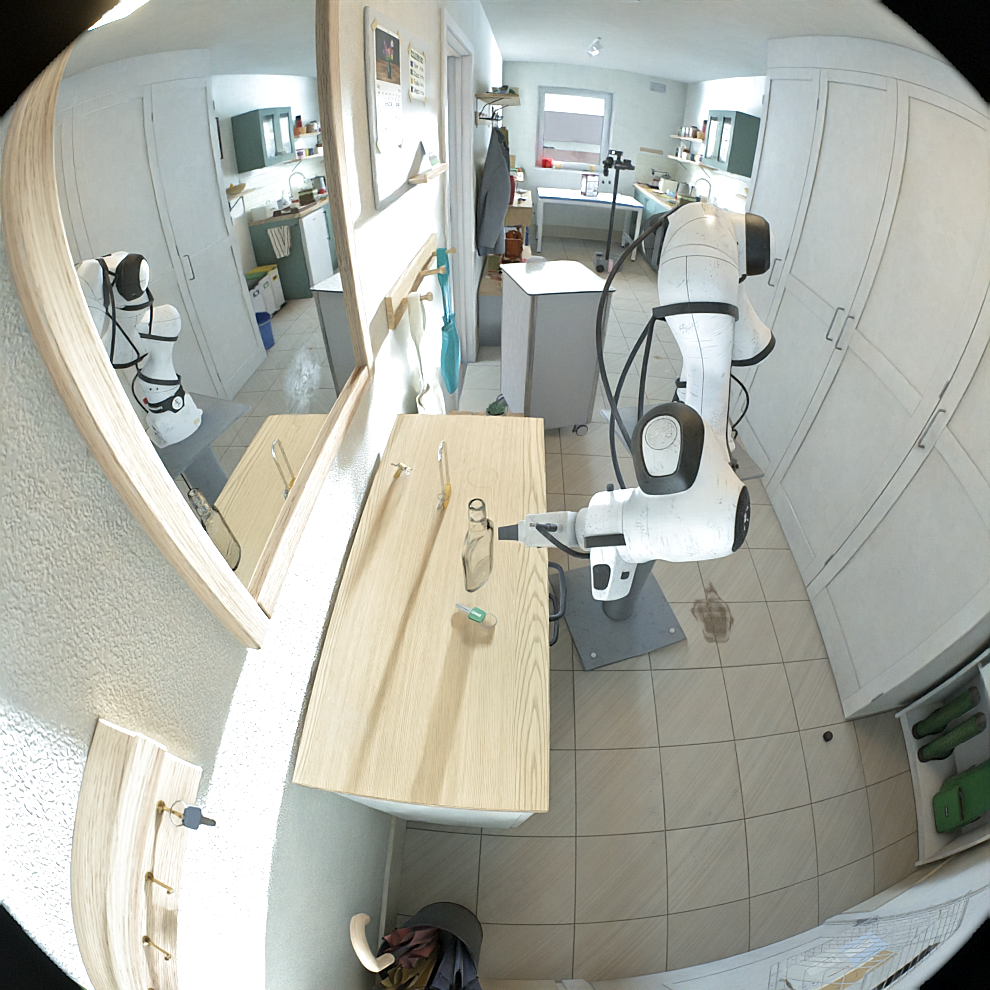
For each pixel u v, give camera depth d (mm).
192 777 309
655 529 461
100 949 89
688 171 4347
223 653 411
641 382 542
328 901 589
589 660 1616
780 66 1291
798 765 1289
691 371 570
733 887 1020
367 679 625
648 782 1310
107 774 196
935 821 892
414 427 1025
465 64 1600
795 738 1363
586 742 1417
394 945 568
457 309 2764
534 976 868
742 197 2825
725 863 1085
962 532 913
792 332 1915
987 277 643
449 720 589
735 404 2608
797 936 807
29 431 173
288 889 463
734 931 903
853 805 1133
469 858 1148
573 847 1172
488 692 619
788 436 2011
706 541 431
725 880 1042
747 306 767
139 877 158
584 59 3359
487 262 3386
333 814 680
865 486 1434
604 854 1151
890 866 898
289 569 576
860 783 1188
